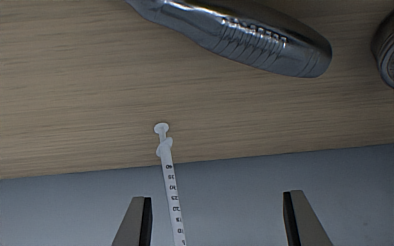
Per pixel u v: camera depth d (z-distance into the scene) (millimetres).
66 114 438
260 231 480
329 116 465
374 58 427
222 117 455
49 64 404
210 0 358
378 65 409
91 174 503
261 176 502
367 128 479
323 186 498
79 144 461
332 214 487
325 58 382
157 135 462
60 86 418
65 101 428
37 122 441
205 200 492
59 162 474
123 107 438
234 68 421
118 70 413
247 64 381
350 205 490
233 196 494
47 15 376
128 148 470
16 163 470
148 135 461
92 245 475
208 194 495
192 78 424
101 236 478
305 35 375
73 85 419
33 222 484
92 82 418
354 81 441
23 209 489
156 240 477
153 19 358
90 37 391
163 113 446
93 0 371
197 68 418
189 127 459
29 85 415
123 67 411
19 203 491
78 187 498
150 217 215
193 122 456
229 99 442
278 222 483
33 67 404
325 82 439
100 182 500
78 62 405
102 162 478
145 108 441
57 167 478
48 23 380
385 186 498
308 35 376
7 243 476
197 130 462
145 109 441
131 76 418
